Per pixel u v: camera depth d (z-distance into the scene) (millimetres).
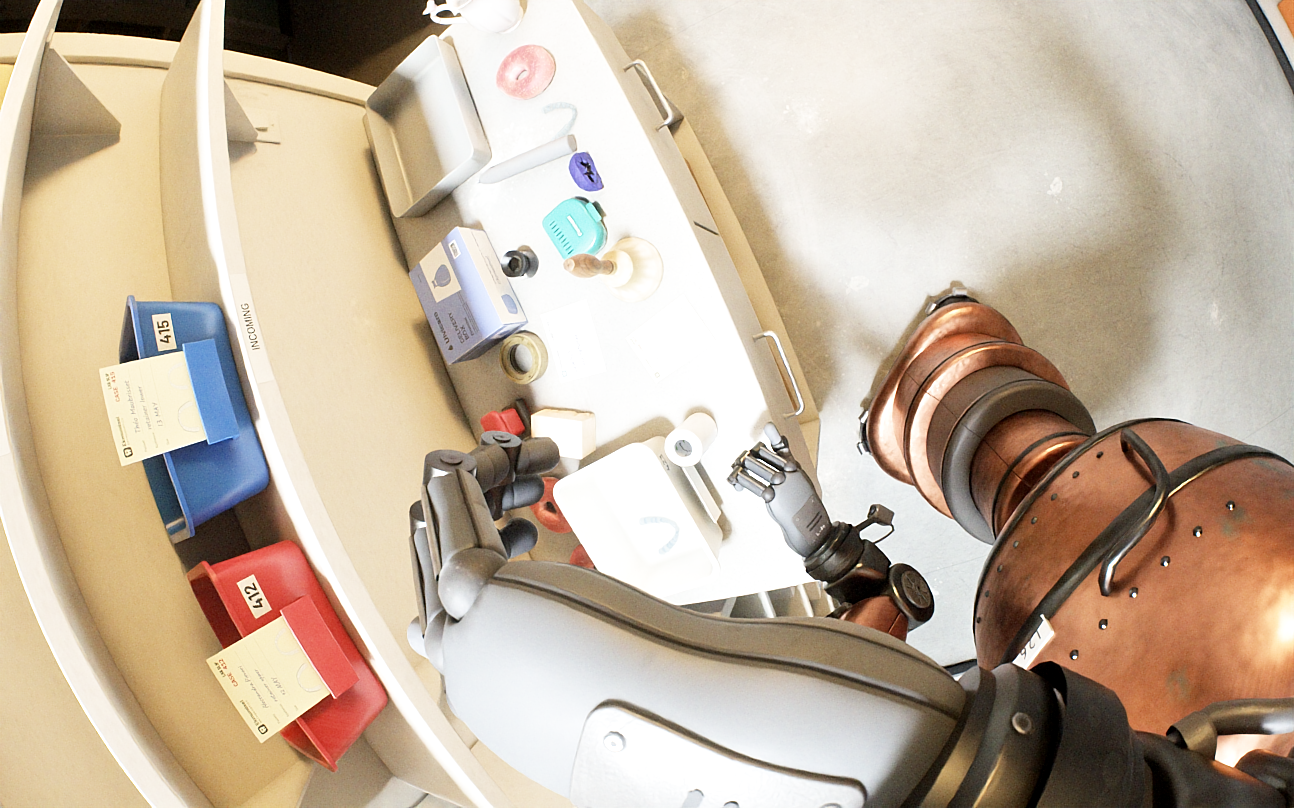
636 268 527
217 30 283
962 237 1086
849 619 344
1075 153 860
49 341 233
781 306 1352
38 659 145
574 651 59
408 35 1660
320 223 594
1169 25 502
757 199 1303
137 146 333
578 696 56
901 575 384
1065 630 201
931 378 804
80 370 265
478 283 598
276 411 307
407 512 592
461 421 737
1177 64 548
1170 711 93
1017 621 260
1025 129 915
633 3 1272
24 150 159
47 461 216
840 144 1163
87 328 276
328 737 255
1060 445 452
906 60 1008
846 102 1121
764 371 660
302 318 535
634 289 554
